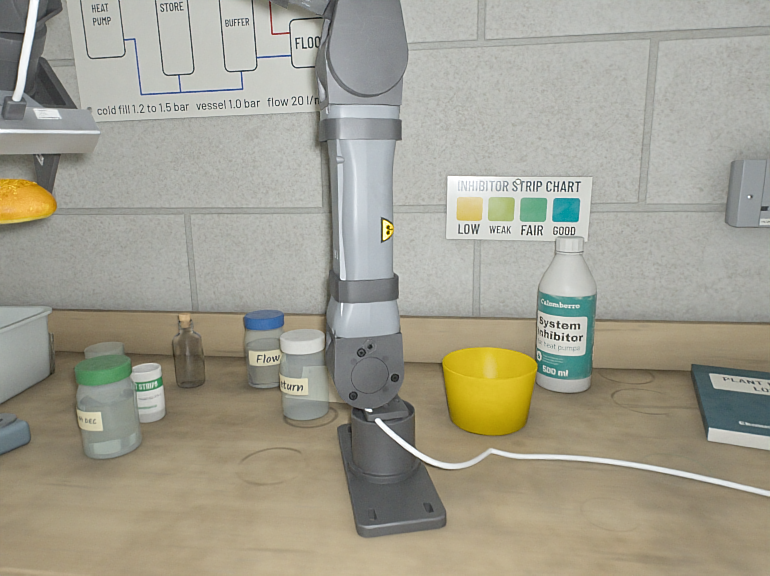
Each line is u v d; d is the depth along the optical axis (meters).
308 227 0.849
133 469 0.559
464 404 0.614
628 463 0.545
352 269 0.471
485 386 0.594
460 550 0.434
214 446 0.603
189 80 0.823
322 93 0.482
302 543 0.445
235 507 0.494
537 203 0.792
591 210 0.789
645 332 0.790
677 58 0.733
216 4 0.795
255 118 0.825
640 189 0.775
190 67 0.819
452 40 0.766
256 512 0.486
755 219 0.723
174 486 0.528
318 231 0.848
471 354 0.691
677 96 0.742
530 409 0.680
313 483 0.529
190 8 0.801
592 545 0.437
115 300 0.920
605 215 0.786
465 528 0.460
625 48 0.739
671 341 0.788
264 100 0.814
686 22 0.722
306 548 0.439
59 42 0.841
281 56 0.798
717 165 0.753
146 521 0.476
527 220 0.799
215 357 0.887
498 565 0.417
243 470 0.554
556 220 0.794
